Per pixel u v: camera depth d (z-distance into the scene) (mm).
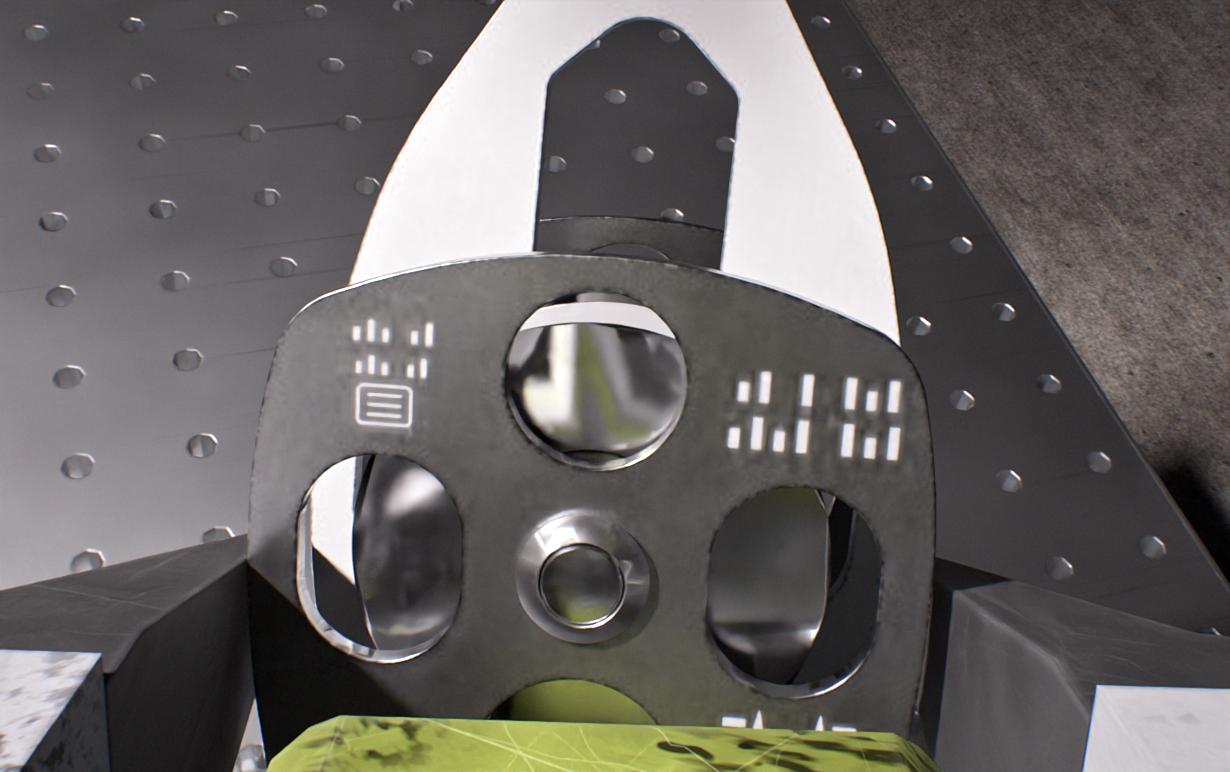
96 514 287
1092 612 126
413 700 138
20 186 342
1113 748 94
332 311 132
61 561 279
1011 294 368
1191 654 110
